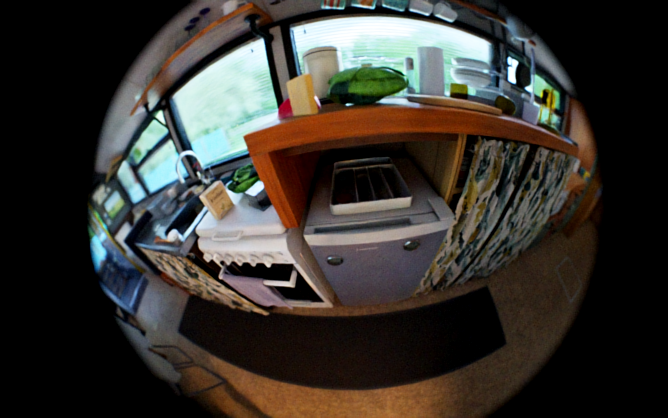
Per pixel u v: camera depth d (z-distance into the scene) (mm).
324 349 781
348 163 750
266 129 285
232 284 605
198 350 608
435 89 522
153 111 431
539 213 492
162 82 310
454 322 764
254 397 423
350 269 594
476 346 563
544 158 280
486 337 579
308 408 420
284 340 830
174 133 688
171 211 705
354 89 283
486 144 299
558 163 280
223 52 445
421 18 383
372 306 1004
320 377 617
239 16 226
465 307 819
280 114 363
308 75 243
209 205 489
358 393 515
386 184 566
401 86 292
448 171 453
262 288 582
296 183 491
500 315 655
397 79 285
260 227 487
